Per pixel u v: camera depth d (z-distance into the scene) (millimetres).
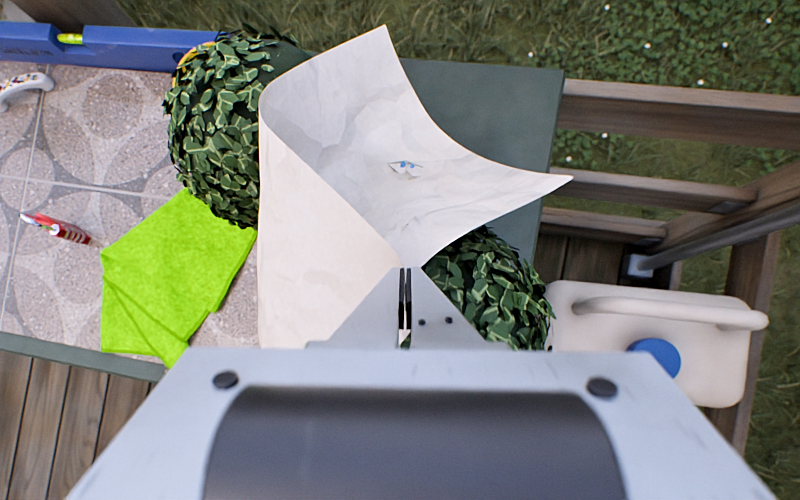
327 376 97
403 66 502
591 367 95
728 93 520
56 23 550
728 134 574
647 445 75
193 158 295
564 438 59
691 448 74
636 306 594
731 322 579
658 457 73
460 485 57
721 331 671
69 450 1379
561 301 711
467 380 94
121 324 535
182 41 490
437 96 495
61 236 515
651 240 1064
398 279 174
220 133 280
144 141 548
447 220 237
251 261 520
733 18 1541
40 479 1392
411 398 68
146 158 547
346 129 300
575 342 704
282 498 59
